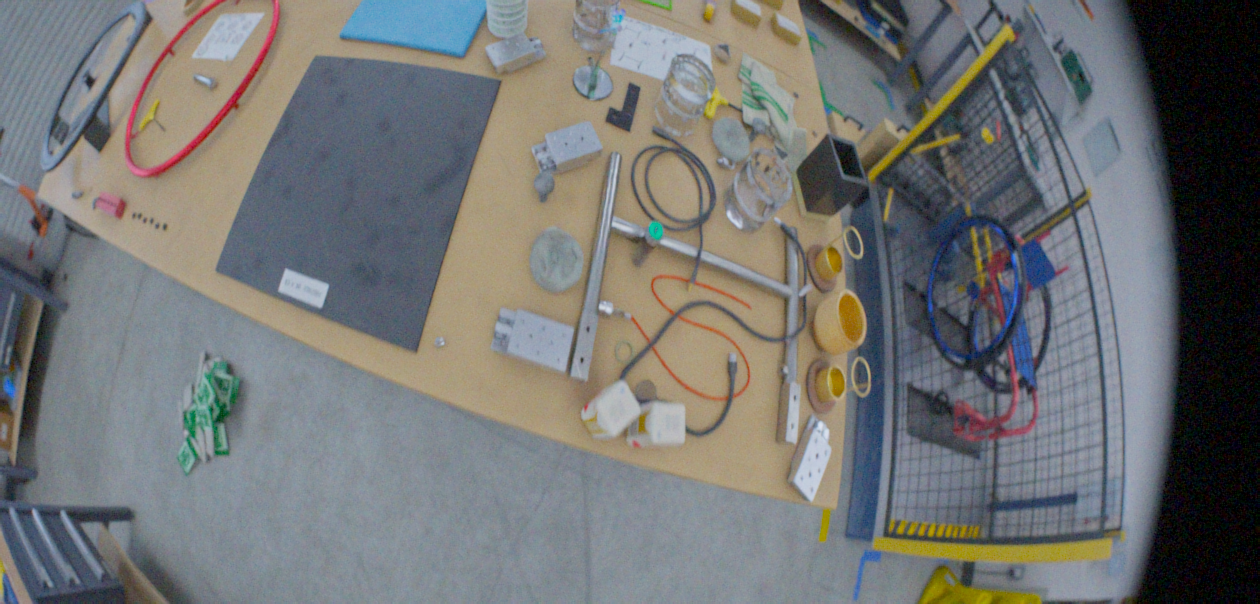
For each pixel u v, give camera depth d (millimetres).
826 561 1152
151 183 598
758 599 1138
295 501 1241
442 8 664
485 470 1284
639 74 633
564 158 555
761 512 1225
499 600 1172
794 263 521
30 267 1271
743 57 659
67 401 1281
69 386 1305
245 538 1193
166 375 1346
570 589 1181
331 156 583
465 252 544
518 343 490
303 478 1264
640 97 619
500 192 568
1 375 1025
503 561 1207
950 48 1439
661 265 540
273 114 621
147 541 1145
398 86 618
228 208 571
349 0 702
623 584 1181
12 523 438
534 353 485
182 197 583
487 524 1238
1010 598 469
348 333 516
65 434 1230
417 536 1225
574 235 551
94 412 1279
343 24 679
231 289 533
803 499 451
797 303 504
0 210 899
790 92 643
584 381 484
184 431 1254
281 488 1251
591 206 563
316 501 1244
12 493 1038
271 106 627
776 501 1232
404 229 547
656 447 433
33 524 544
